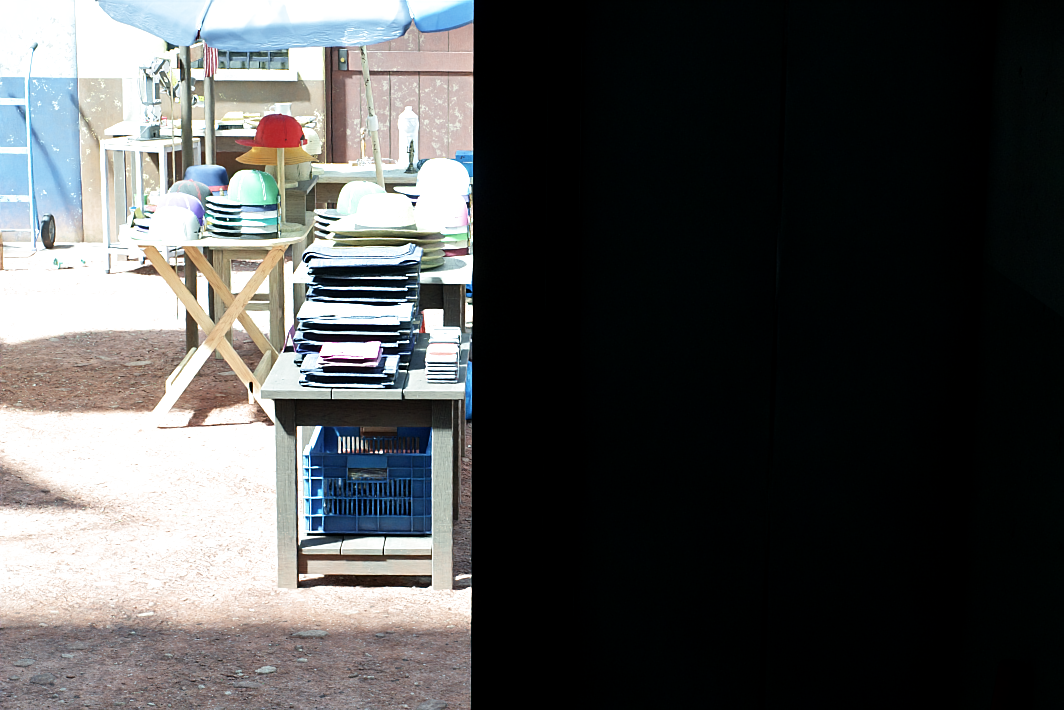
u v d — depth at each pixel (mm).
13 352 8729
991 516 1577
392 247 6284
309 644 5228
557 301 1610
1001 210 1555
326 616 5439
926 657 1686
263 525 6246
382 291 6079
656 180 1602
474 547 711
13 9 11465
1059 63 1393
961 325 1628
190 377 7398
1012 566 1510
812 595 1674
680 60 1582
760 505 1658
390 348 5789
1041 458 1431
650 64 1583
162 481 6744
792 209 1607
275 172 7565
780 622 1679
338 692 4901
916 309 1625
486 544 711
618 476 1652
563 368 1621
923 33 1580
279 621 5395
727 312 1624
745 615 1677
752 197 1605
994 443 1570
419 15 6654
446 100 11667
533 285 692
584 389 1636
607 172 1600
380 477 5716
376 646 5215
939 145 1598
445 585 5648
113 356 8677
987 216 1602
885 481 1655
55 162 11650
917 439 1647
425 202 6652
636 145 1596
